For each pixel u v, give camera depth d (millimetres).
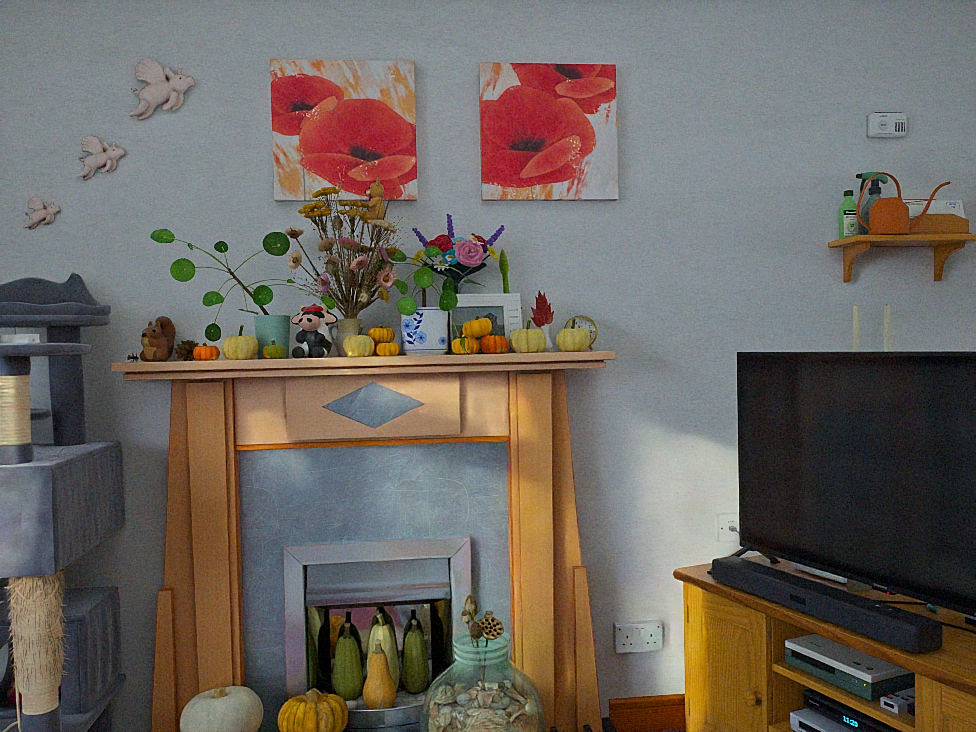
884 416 1960
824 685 1984
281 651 2421
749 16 2619
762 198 2637
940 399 1828
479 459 2476
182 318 2441
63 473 1962
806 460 2181
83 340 2411
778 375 2261
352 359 2273
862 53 2665
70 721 2102
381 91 2457
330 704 2248
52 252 2396
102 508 2214
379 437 2400
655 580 2624
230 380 2335
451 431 2402
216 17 2434
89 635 2160
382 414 2398
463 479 2471
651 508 2617
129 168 2415
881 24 2670
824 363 2117
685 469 2627
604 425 2594
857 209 2530
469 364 2336
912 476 1897
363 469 2437
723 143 2618
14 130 2377
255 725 2209
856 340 2616
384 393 2397
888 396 1948
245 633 2408
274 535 2412
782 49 2634
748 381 2367
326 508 2427
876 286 2687
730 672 2244
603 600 2606
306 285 2295
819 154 2656
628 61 2578
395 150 2466
